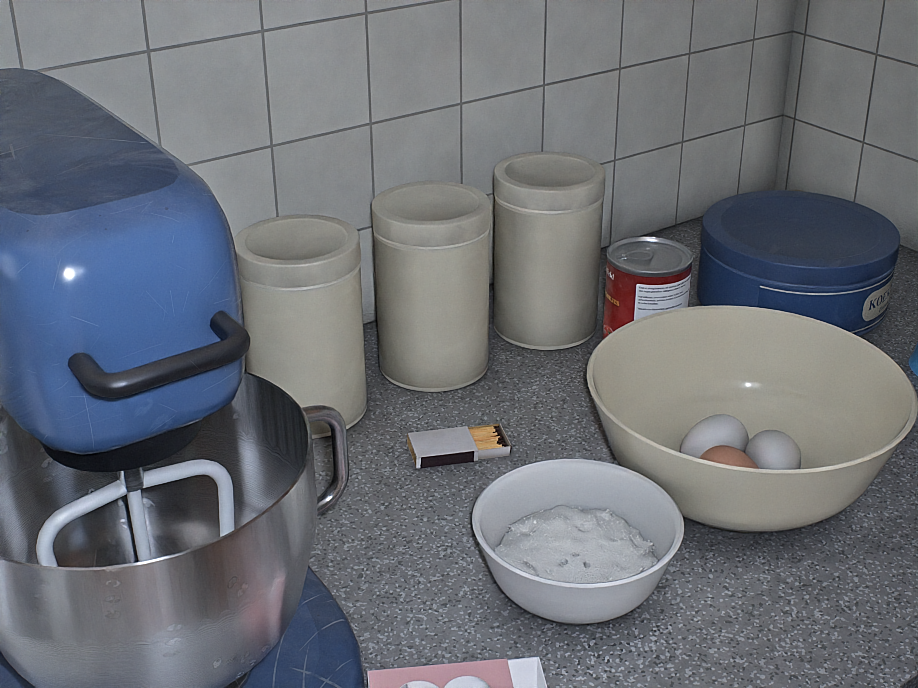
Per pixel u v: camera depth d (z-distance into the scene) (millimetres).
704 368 1002
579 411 1045
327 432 1008
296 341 962
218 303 571
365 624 811
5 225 535
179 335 563
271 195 1065
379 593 838
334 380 989
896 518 908
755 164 1435
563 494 867
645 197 1346
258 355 981
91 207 543
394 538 892
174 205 556
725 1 1298
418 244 1003
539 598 764
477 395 1069
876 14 1282
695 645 791
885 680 761
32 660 610
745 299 1153
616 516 857
